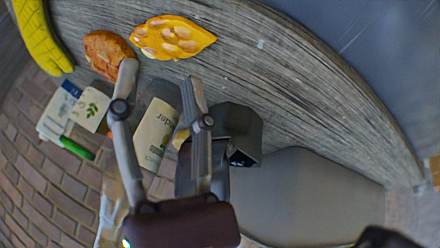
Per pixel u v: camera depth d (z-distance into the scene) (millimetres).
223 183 136
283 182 219
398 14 64
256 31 106
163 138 173
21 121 346
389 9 66
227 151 147
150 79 199
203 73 164
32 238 211
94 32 128
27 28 94
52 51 147
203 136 100
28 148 342
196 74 168
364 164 236
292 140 236
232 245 64
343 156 233
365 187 270
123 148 65
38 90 425
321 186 221
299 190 203
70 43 161
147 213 54
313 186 215
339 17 99
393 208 1072
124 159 63
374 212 253
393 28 77
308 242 172
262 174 284
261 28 103
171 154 590
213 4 95
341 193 232
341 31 109
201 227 61
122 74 81
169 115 180
